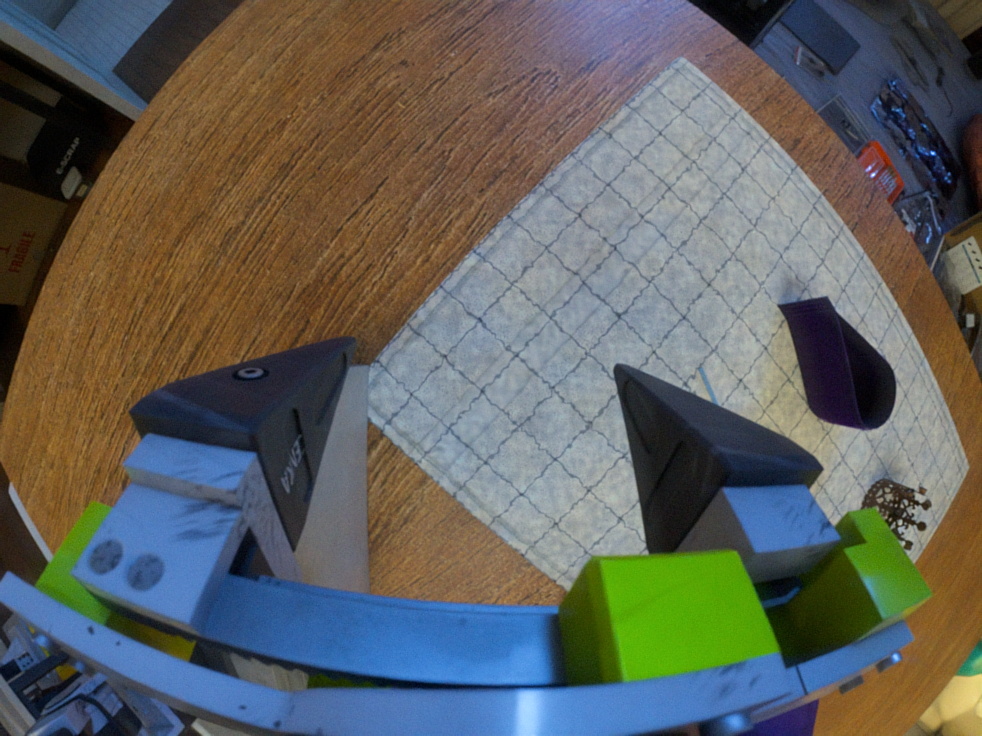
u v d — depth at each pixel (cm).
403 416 24.3
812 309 19.7
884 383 18.9
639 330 23.5
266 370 7.5
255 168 24.3
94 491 26.3
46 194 95.4
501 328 23.8
